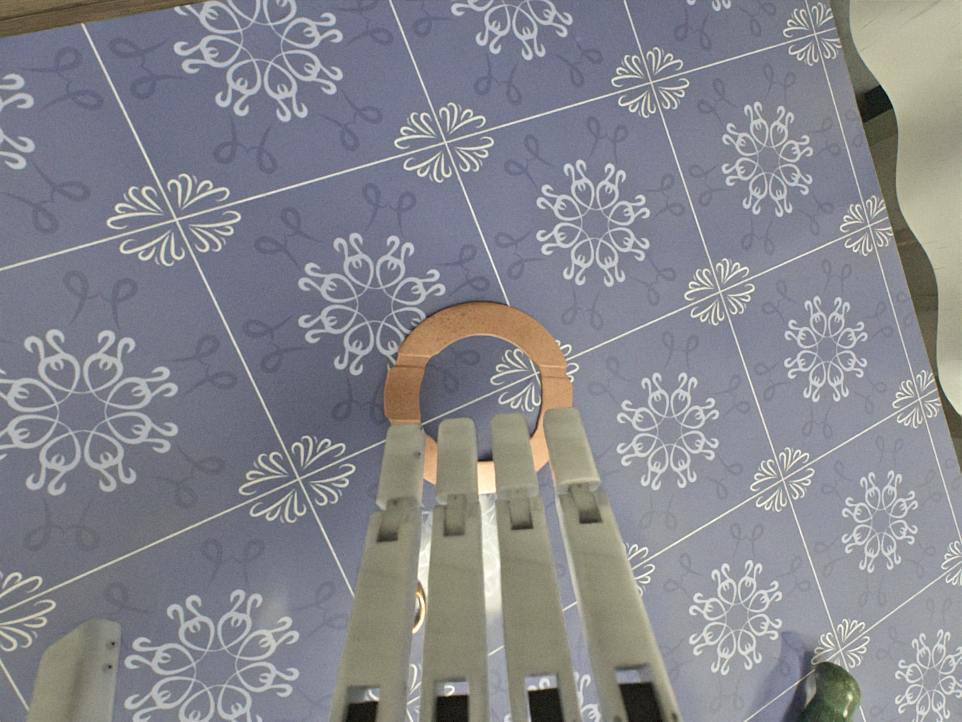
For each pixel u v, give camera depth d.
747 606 0.211
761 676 0.214
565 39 0.183
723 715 0.209
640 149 0.193
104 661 0.096
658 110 0.195
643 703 0.070
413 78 0.167
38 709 0.086
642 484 0.196
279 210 0.156
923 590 0.241
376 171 0.164
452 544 0.096
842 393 0.225
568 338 0.185
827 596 0.224
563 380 0.182
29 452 0.139
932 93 0.214
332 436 0.162
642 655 0.074
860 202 0.226
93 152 0.142
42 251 0.139
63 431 0.141
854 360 0.226
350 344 0.163
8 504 0.138
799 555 0.219
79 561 0.143
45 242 0.139
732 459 0.208
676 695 0.202
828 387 0.222
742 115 0.206
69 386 0.141
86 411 0.143
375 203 0.164
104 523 0.144
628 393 0.193
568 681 0.073
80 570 0.143
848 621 0.228
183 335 0.149
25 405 0.138
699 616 0.204
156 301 0.147
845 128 0.222
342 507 0.163
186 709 0.151
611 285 0.190
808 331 0.218
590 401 0.188
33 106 0.138
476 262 0.175
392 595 0.088
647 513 0.196
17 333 0.138
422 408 0.170
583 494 0.105
